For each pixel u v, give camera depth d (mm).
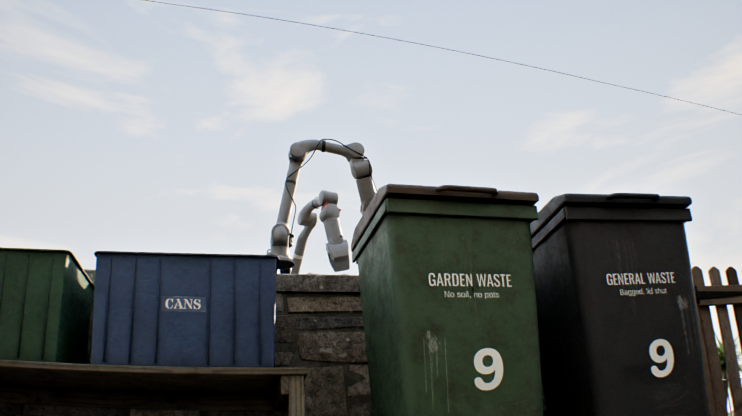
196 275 1893
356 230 2234
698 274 2783
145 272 1866
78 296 1970
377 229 1999
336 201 2711
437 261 1861
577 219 1999
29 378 1834
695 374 1886
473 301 1844
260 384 1963
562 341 2051
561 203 2029
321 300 2402
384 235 1923
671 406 1837
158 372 1739
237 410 2131
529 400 1777
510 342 1826
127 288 1838
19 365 1664
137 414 2118
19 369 1692
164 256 1895
